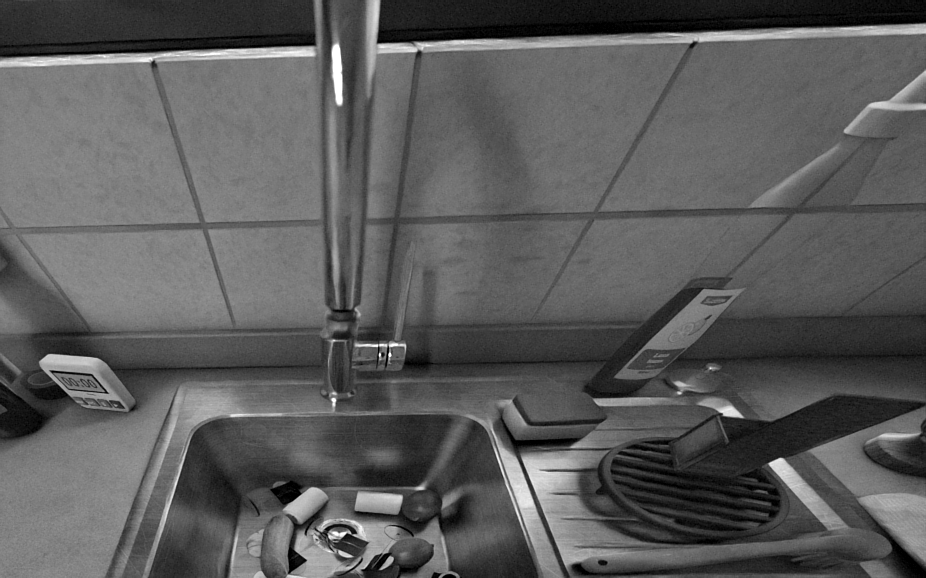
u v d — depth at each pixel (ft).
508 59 0.715
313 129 0.809
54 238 1.020
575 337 1.292
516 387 1.312
